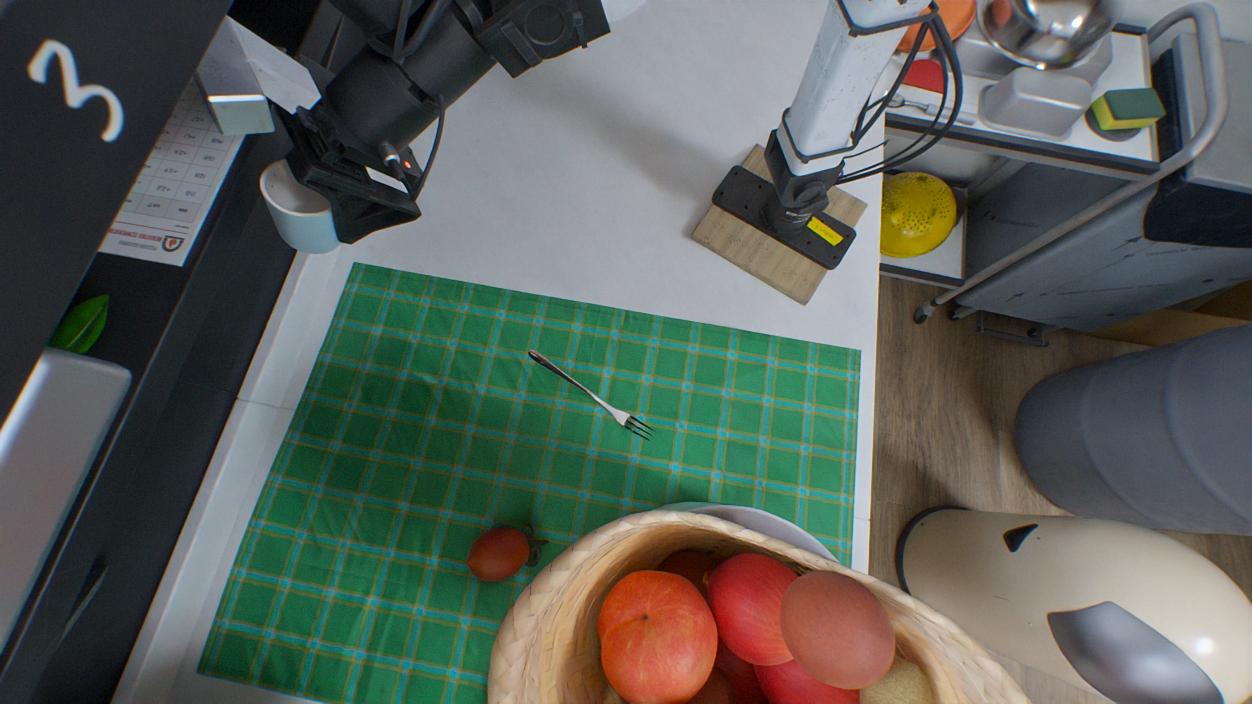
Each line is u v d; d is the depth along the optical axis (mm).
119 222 350
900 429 1489
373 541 553
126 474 320
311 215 354
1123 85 921
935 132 892
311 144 298
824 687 309
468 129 714
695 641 292
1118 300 1261
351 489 569
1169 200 914
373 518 560
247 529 556
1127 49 946
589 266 652
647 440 586
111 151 143
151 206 353
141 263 343
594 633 347
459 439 585
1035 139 886
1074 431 1259
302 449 581
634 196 682
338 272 648
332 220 372
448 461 578
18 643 277
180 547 505
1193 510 1063
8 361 128
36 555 146
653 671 282
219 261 360
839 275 649
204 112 377
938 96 913
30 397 138
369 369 610
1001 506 1427
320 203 409
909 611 287
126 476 320
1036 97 834
